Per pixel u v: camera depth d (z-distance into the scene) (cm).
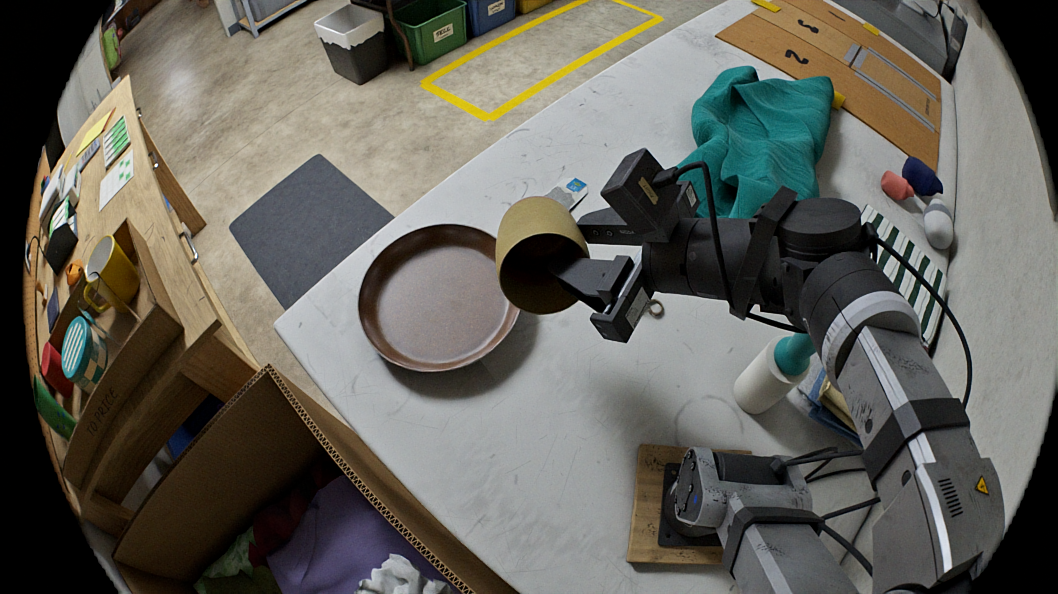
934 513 9.3
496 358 56.4
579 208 67.9
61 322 48.5
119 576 38.7
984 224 51.9
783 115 72.0
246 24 282.2
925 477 10.6
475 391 54.3
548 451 50.7
